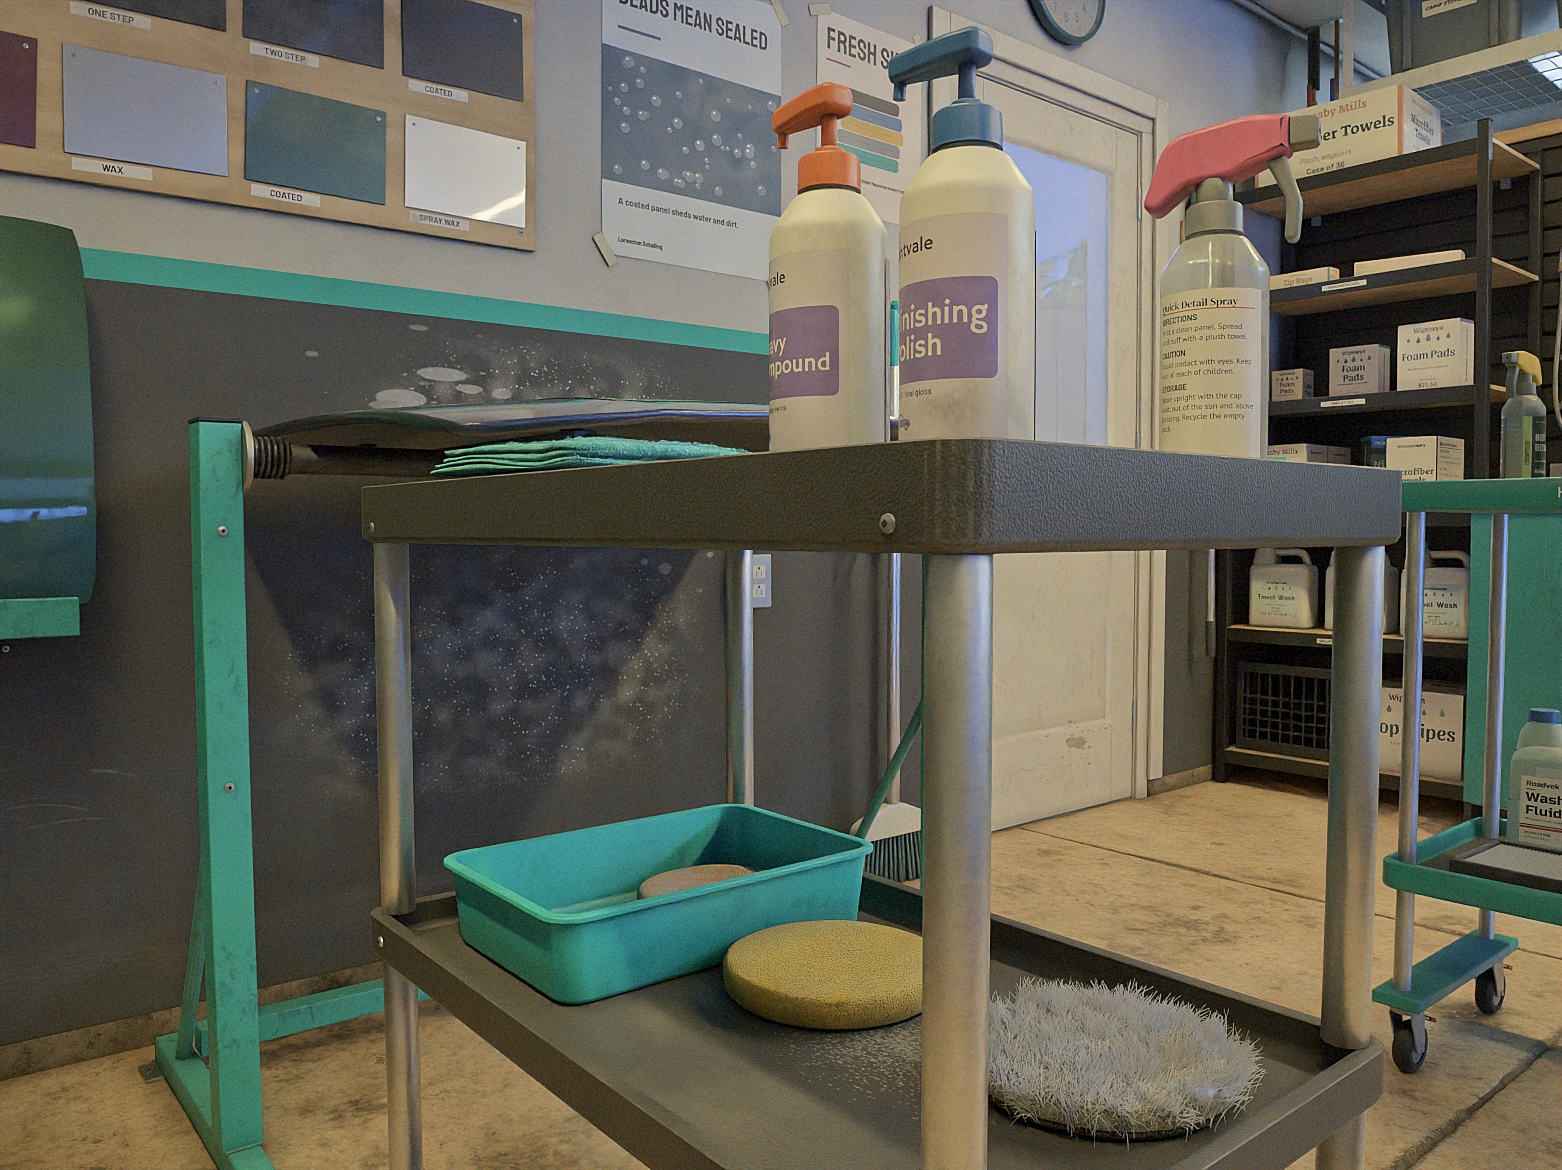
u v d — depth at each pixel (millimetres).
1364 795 685
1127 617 3438
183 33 1770
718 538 558
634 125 2300
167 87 1757
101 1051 1756
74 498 1578
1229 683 3691
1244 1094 686
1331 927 698
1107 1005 763
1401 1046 1684
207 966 1415
